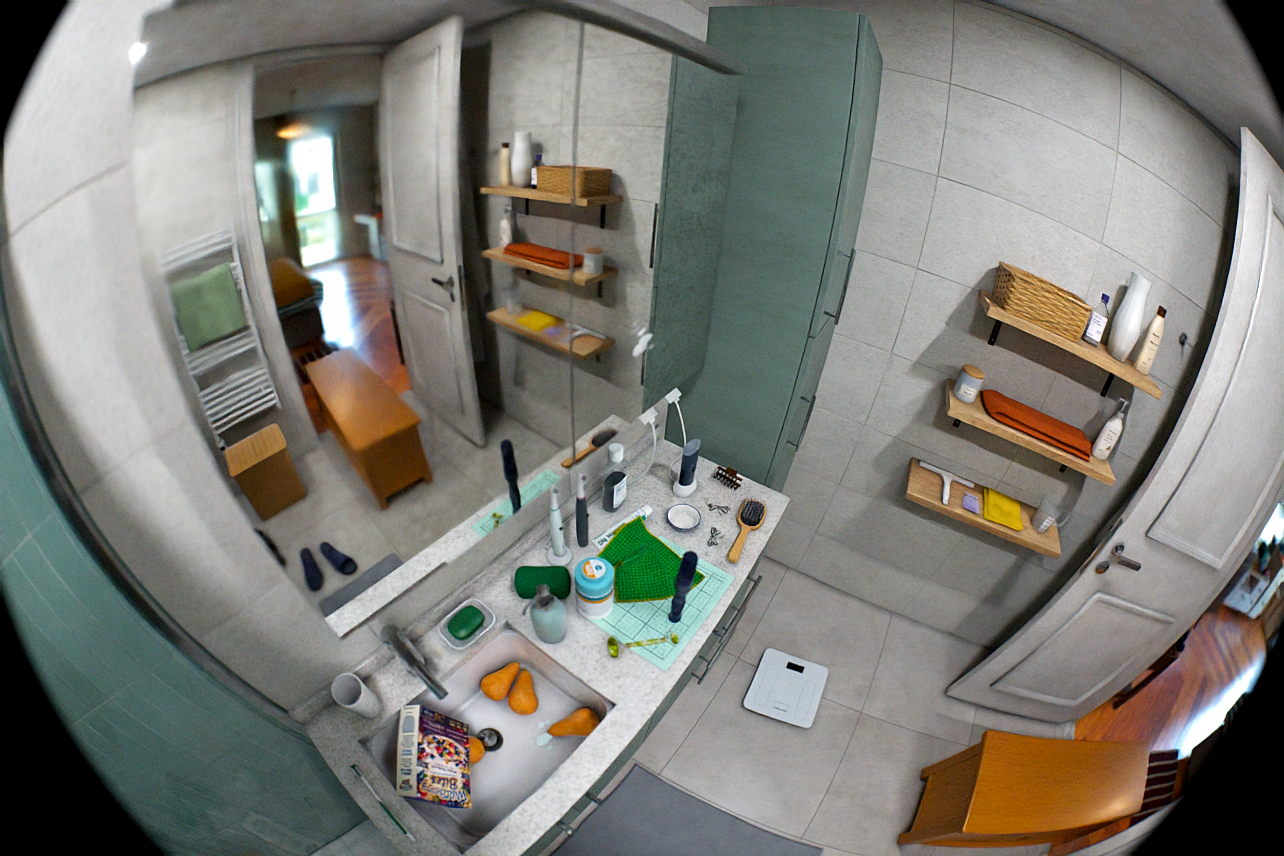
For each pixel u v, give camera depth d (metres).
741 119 0.921
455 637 0.715
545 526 1.002
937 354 1.207
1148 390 0.605
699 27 0.830
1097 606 0.701
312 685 0.486
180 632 0.250
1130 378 0.645
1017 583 1.208
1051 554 0.919
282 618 0.435
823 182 0.877
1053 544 0.938
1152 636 0.501
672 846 0.789
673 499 1.170
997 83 0.763
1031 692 0.908
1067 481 0.998
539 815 0.437
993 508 1.104
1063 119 0.672
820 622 1.634
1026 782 0.474
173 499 0.274
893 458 1.425
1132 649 0.569
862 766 1.002
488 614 0.793
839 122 0.796
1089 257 0.774
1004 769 0.563
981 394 1.125
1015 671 0.942
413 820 0.363
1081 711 0.750
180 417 0.280
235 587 0.359
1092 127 0.612
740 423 1.271
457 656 0.699
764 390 1.182
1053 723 0.836
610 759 0.557
